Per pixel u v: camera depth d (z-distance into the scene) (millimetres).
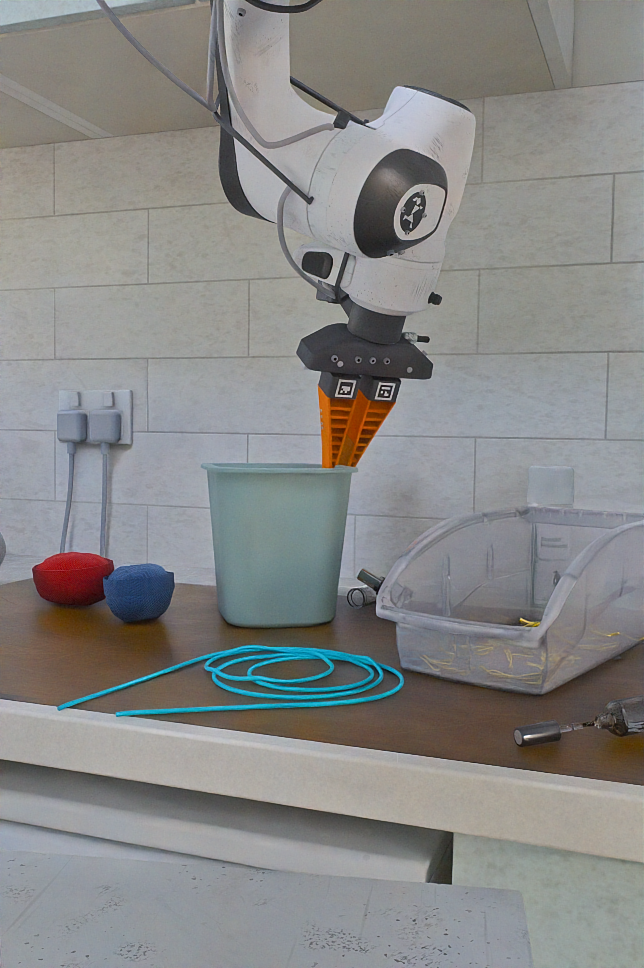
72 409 1305
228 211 1219
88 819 631
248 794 556
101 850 627
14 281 1338
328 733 572
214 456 1244
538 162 1083
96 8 892
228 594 870
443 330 1131
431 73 1031
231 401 1232
